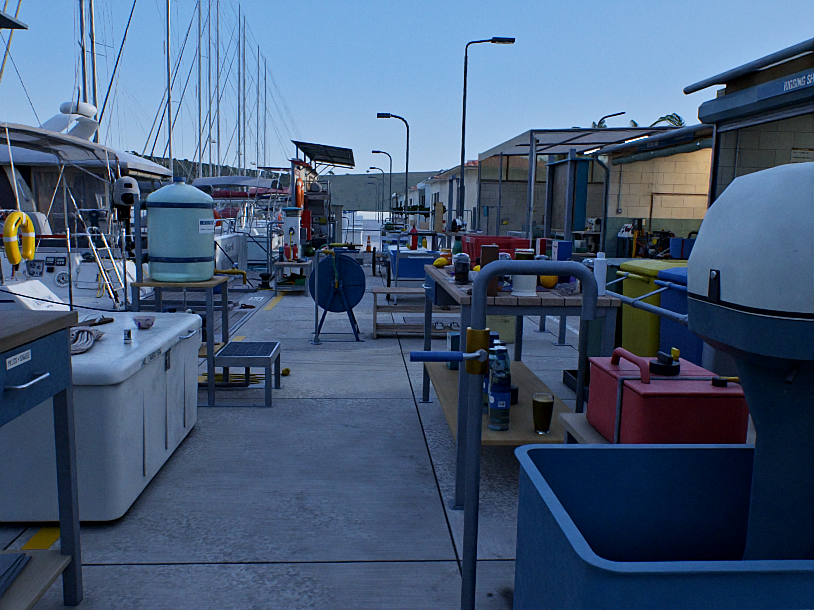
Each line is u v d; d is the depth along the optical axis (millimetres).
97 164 10190
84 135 12040
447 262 3743
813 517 1082
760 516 1101
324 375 4666
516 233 14978
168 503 2603
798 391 1026
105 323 3076
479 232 10801
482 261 2517
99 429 2317
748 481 1339
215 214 13503
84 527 2395
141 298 8351
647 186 13186
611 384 1681
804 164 997
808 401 1028
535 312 2537
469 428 1203
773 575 884
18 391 1554
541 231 18690
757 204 986
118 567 2135
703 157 13173
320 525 2449
